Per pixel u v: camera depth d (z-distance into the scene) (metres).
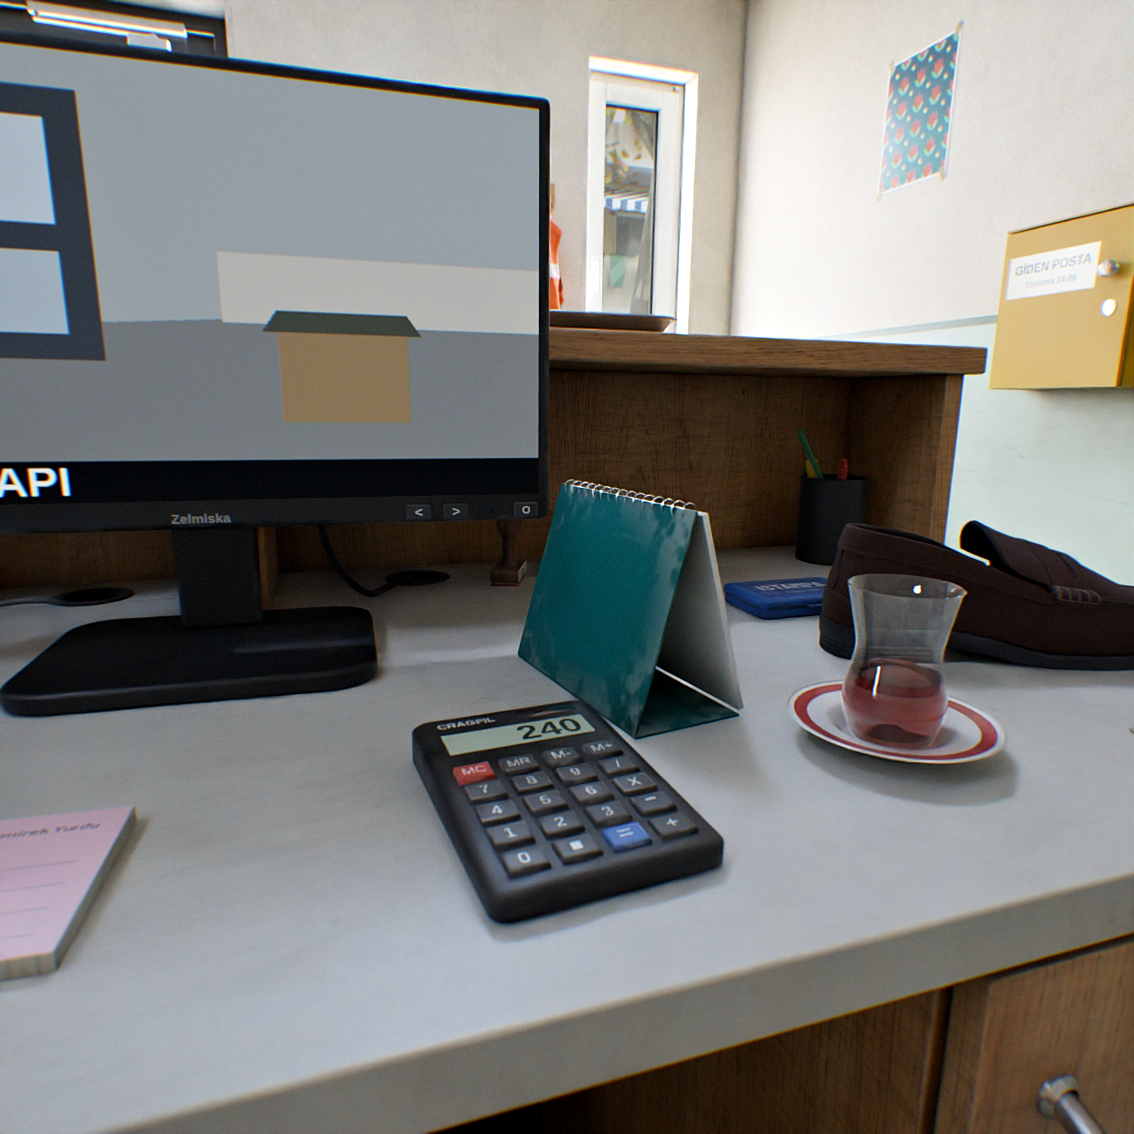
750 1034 0.260
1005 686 0.515
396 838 0.327
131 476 0.501
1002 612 0.546
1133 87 1.628
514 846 0.298
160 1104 0.202
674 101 3.083
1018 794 0.371
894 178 2.299
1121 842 0.331
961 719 0.426
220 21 2.605
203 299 0.492
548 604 0.535
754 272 3.050
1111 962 0.316
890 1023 0.348
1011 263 1.785
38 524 0.492
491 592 0.751
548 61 2.808
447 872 0.304
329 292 0.512
